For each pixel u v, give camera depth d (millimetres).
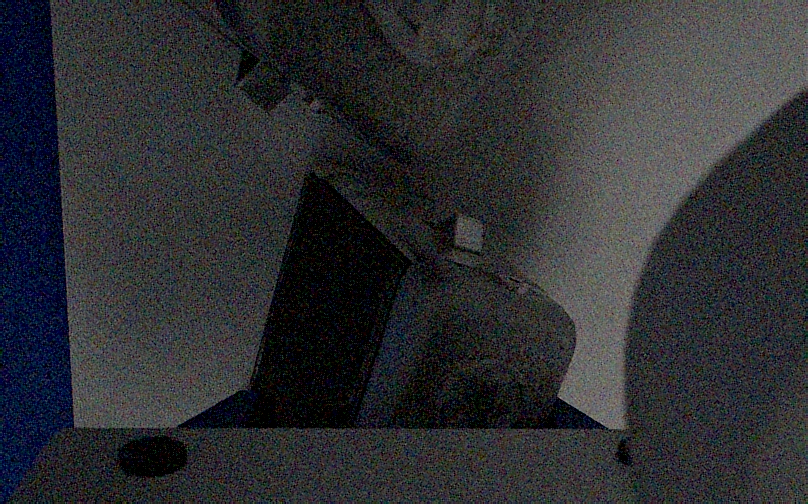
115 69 128
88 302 143
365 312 125
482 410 124
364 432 97
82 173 132
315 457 91
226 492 82
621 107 185
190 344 156
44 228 135
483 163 172
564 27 167
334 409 131
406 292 117
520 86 168
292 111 146
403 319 117
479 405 124
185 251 147
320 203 143
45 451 84
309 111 148
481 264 129
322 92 92
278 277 156
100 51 126
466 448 98
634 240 206
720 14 186
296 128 148
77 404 149
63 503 76
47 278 139
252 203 150
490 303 118
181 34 131
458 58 96
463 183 172
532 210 185
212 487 83
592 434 107
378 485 88
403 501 86
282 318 153
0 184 129
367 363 123
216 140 141
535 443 102
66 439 86
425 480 91
